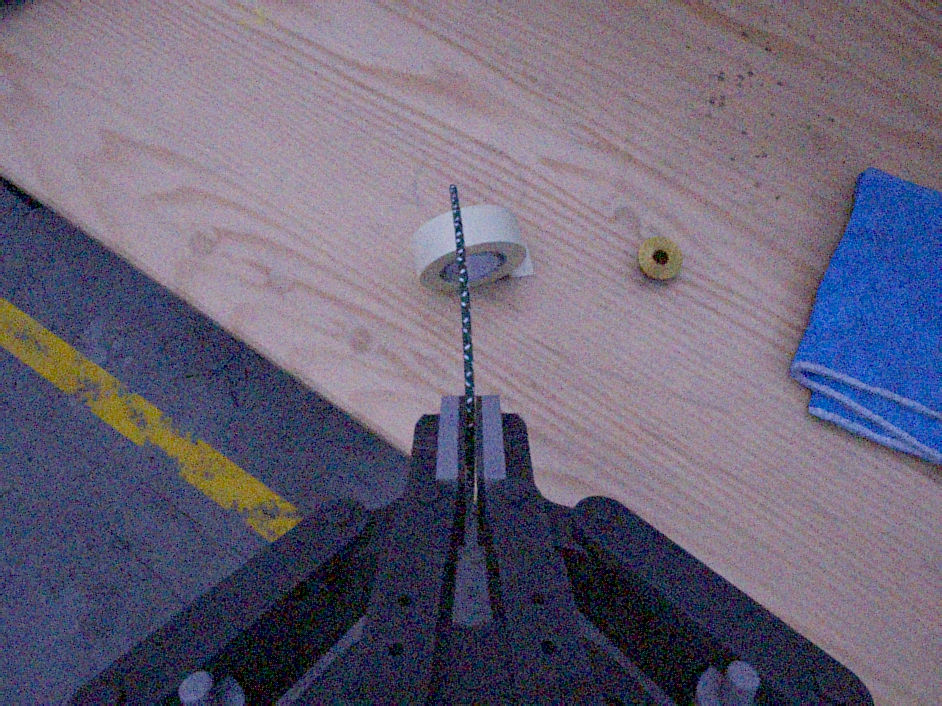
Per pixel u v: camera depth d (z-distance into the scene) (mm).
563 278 331
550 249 335
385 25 369
